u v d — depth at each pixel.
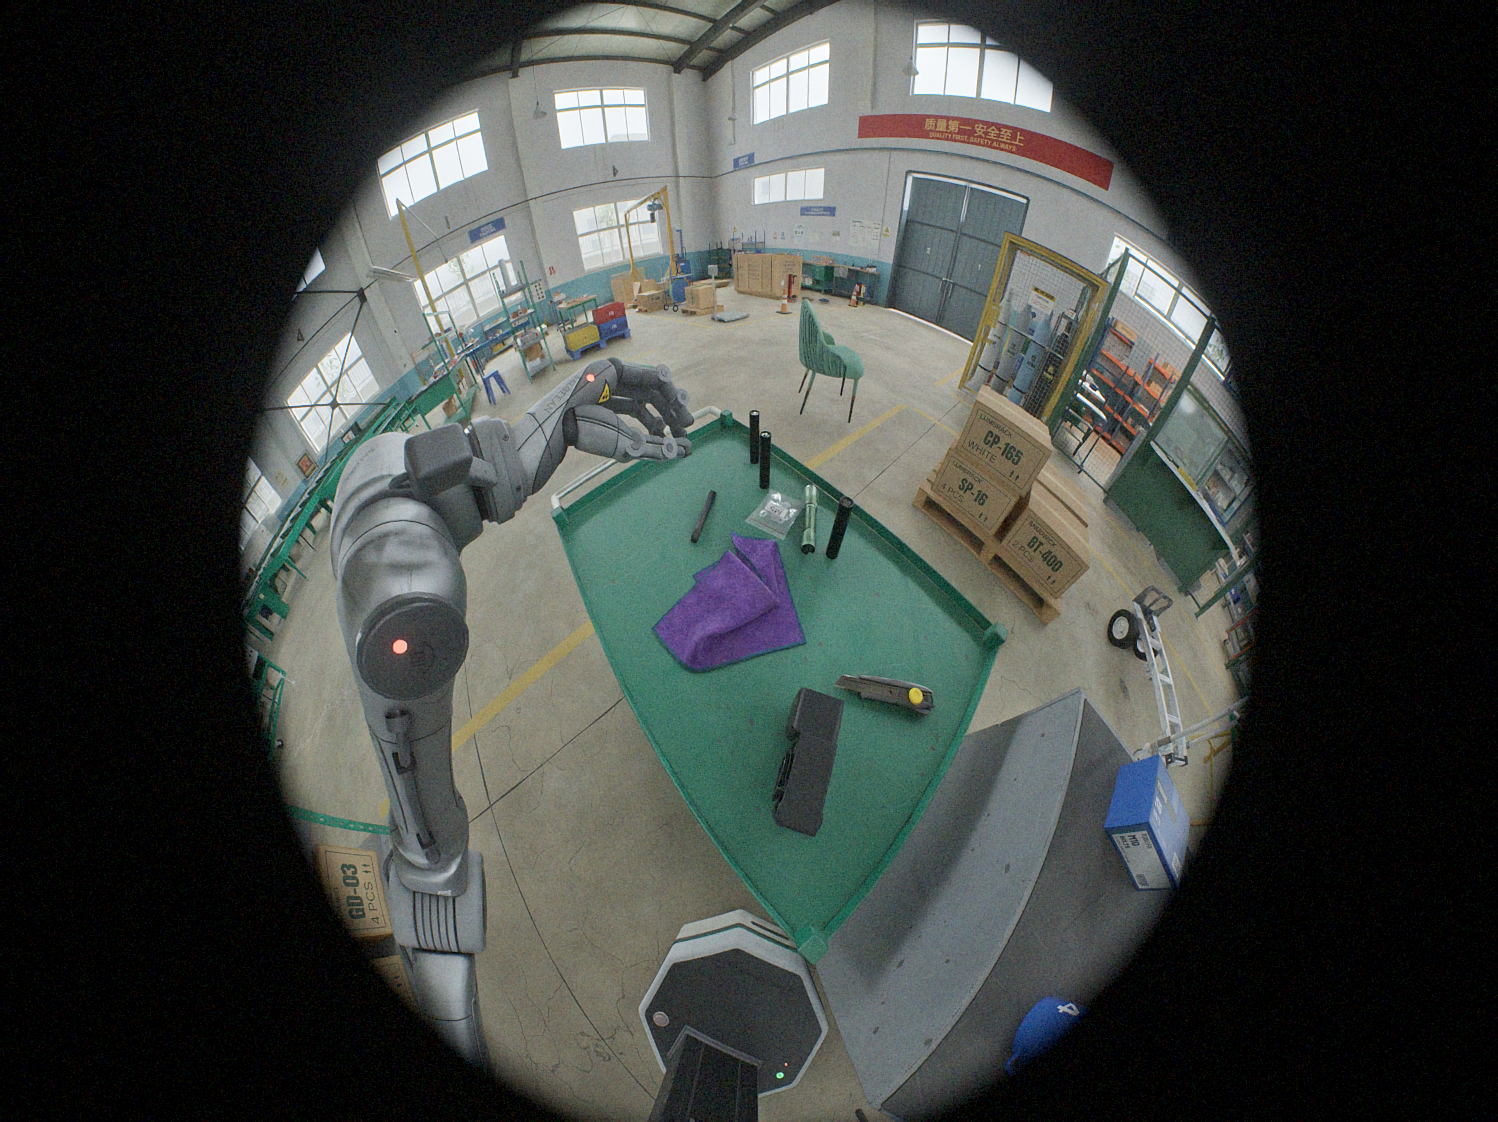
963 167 2.653
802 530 0.563
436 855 0.083
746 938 0.509
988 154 2.067
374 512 0.057
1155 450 1.076
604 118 3.707
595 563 0.527
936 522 1.646
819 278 6.769
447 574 0.081
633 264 7.595
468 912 0.098
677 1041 0.288
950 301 5.185
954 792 0.398
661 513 0.597
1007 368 2.637
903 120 2.650
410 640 0.059
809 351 1.942
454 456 0.069
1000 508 1.277
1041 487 1.237
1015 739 0.333
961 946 0.144
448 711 0.093
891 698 0.370
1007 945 0.106
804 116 3.851
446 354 3.362
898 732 0.354
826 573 0.507
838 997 0.191
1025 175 1.829
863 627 0.448
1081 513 1.131
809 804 0.243
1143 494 1.425
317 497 1.817
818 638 0.441
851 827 0.291
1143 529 1.523
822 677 0.406
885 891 0.336
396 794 0.066
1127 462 1.518
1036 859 0.150
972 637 0.425
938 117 2.128
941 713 0.362
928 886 0.268
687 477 0.661
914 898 0.269
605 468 0.670
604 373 0.176
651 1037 0.289
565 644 1.240
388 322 3.088
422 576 0.068
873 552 0.532
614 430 0.180
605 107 3.425
